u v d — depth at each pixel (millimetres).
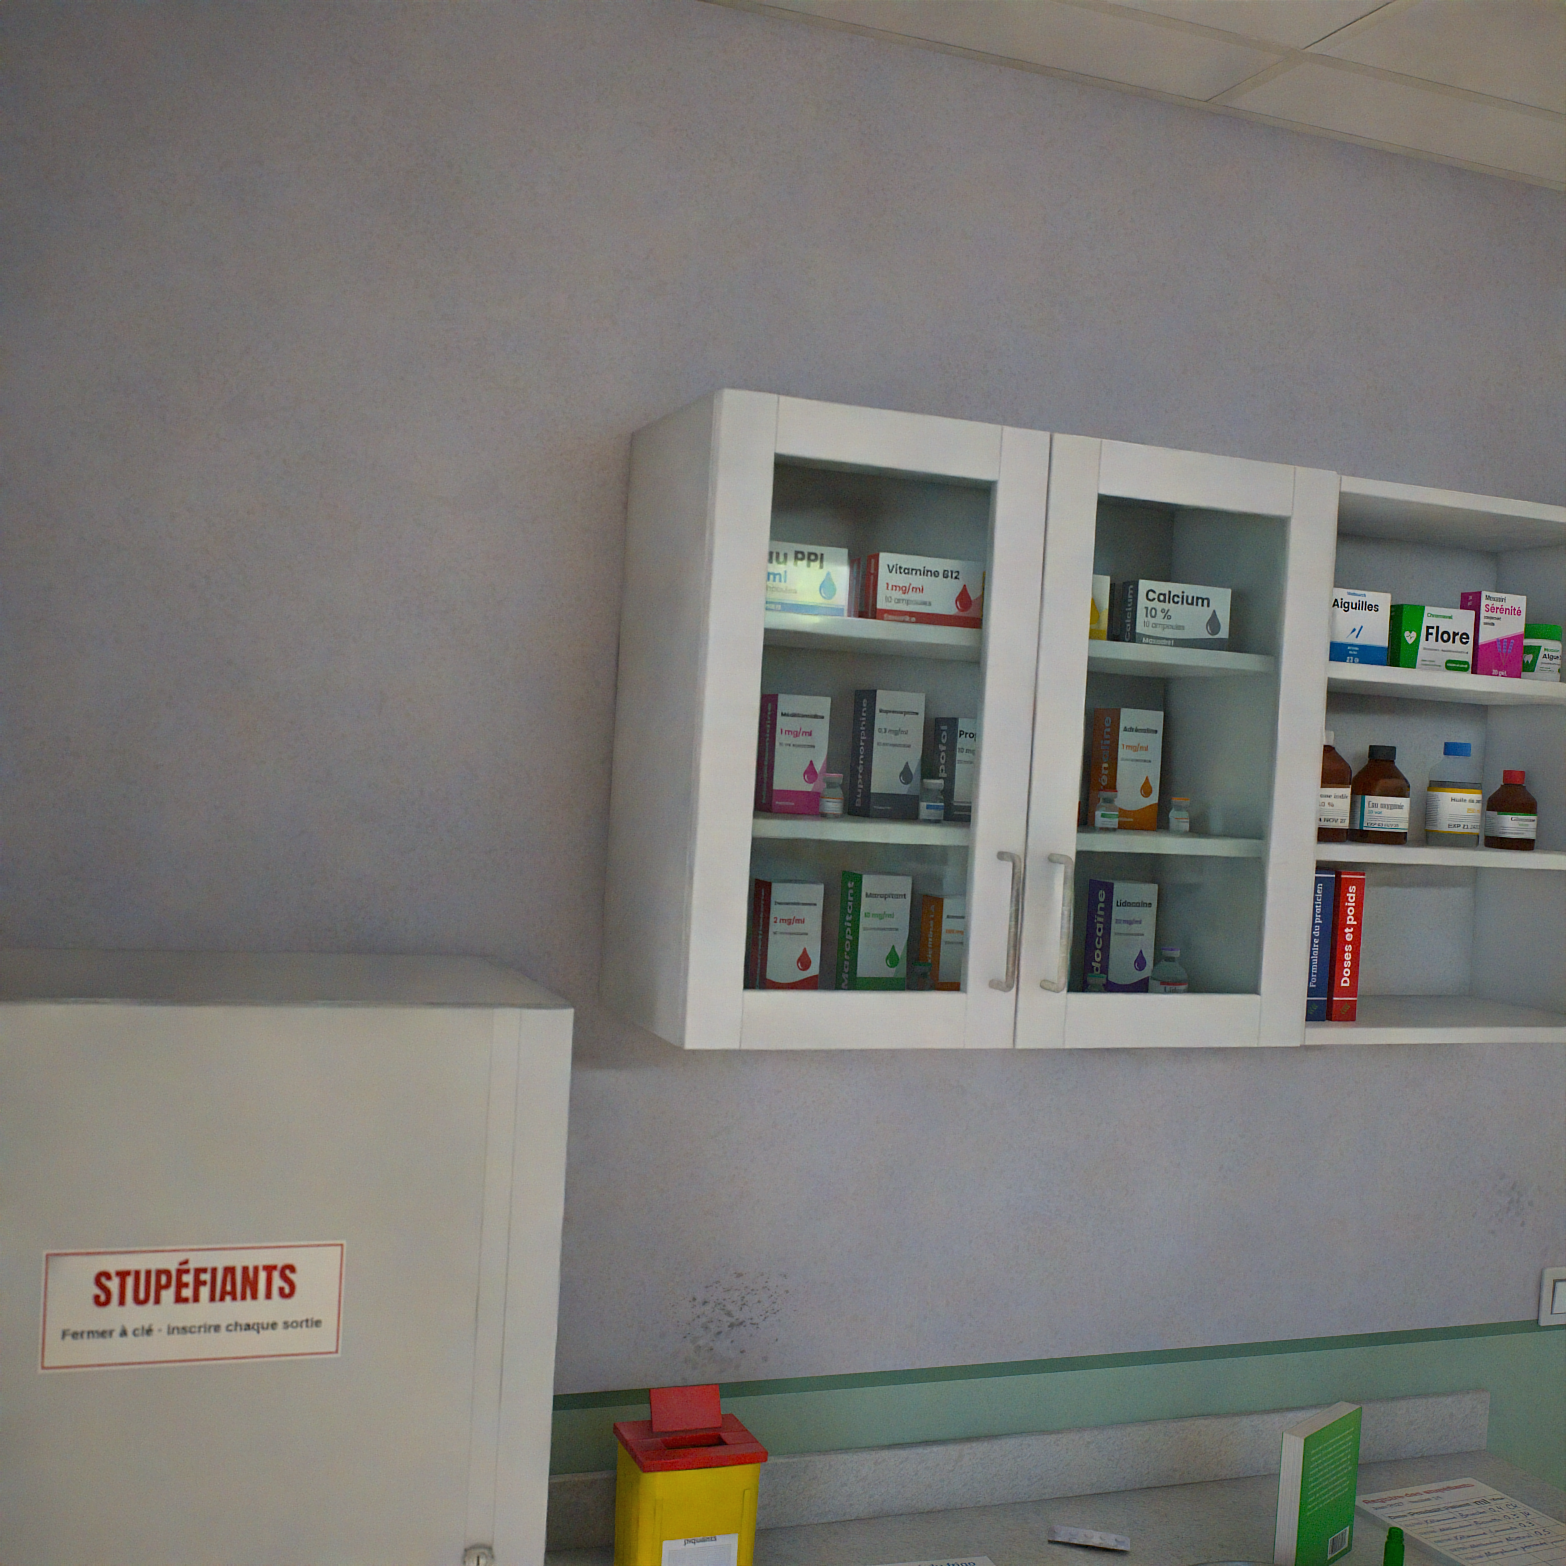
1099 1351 2223
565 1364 1980
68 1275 1451
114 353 1776
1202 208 2213
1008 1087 2163
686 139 1976
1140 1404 2247
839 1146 2087
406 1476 1556
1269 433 2260
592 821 1968
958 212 2096
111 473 1779
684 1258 2025
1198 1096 2260
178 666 1809
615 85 1945
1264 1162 2300
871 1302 2110
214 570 1818
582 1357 1987
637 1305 2007
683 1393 1884
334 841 1871
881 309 2066
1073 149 2147
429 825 1905
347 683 1869
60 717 1771
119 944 1799
